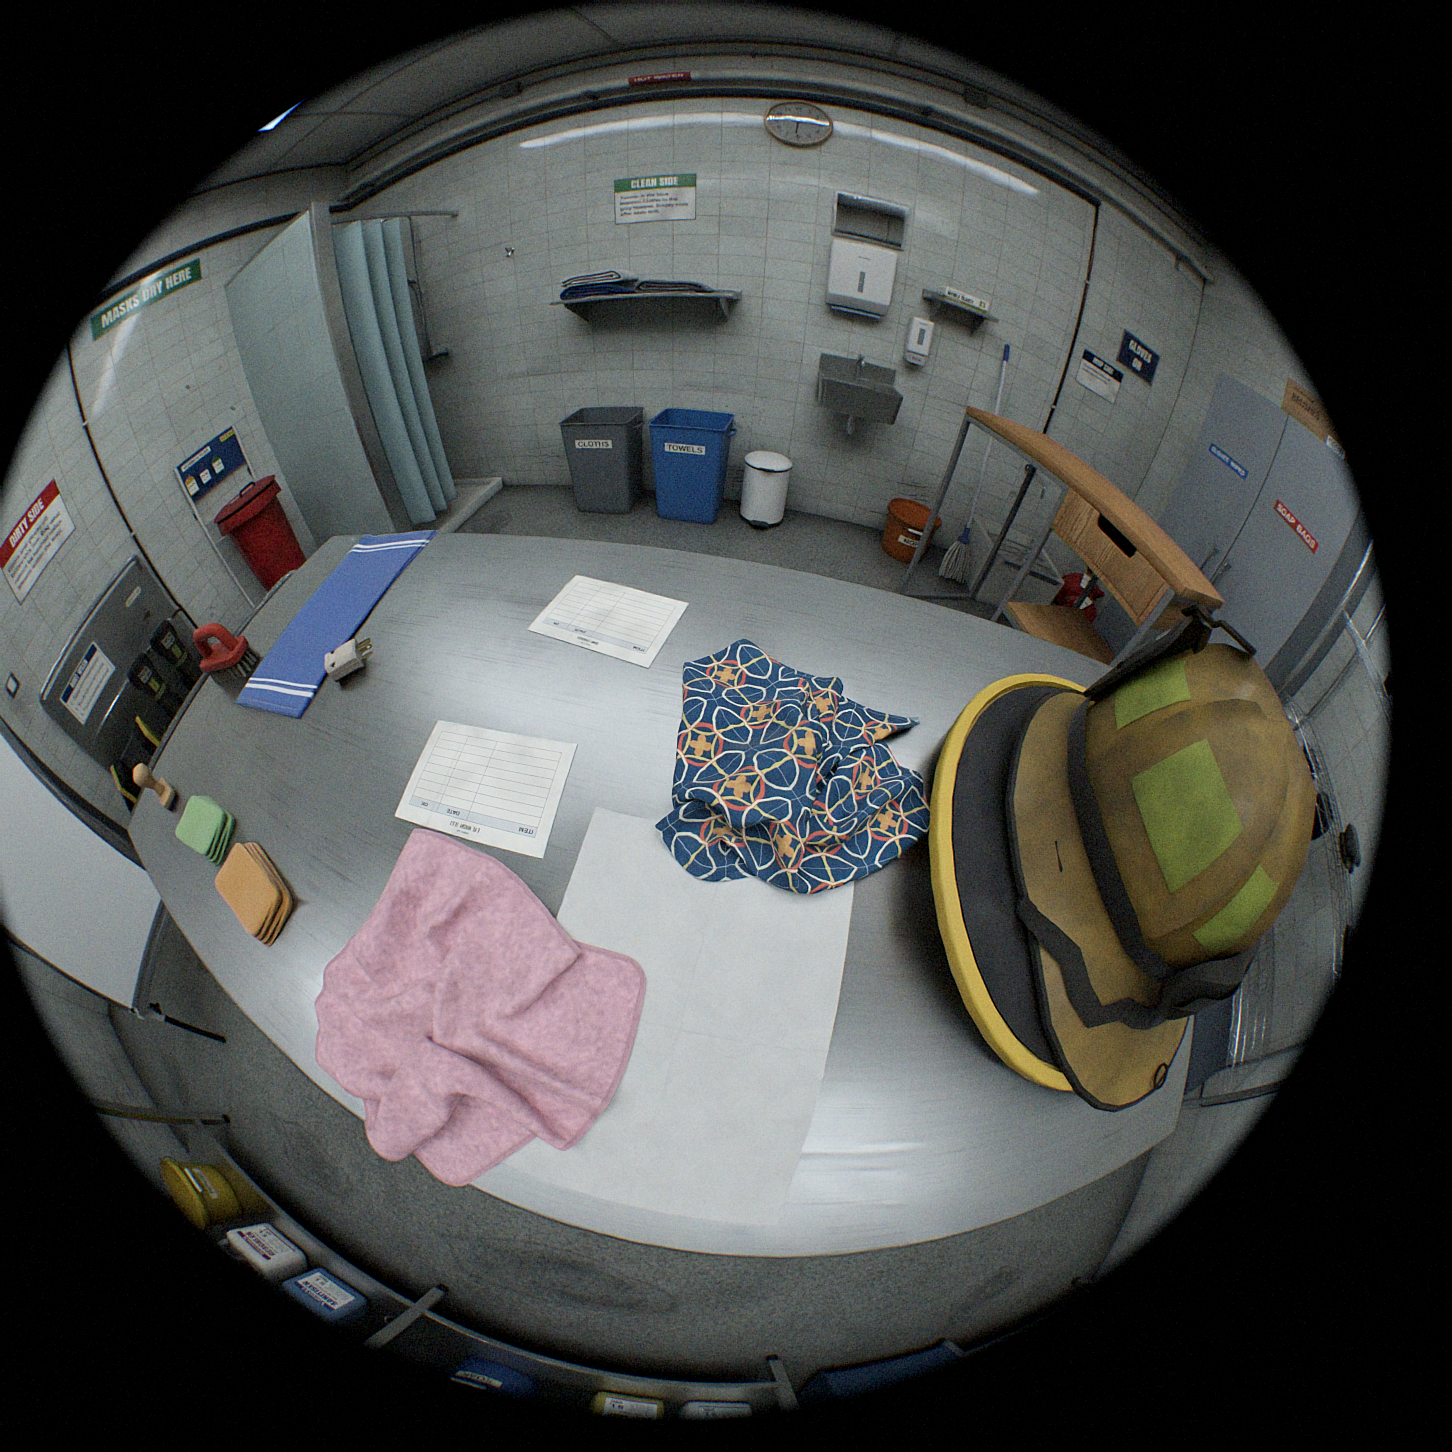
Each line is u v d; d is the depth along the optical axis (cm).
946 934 22.5
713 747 34.5
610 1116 19.3
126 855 41.6
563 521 222.7
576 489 215.5
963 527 203.5
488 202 96.1
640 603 47.0
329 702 39.1
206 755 33.7
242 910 22.4
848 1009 23.7
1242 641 10.0
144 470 61.8
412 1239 34.4
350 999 20.9
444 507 202.7
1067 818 21.8
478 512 236.1
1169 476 98.8
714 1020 23.7
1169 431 87.4
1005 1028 17.3
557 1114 18.9
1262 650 42.7
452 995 22.2
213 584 130.1
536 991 23.1
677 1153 17.7
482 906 27.6
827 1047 22.1
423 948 25.3
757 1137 18.3
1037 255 64.5
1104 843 17.6
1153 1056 10.4
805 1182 15.7
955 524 204.2
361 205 73.6
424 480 186.3
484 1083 17.8
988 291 94.8
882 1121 18.1
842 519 227.7
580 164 81.1
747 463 194.9
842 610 47.3
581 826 32.2
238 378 91.7
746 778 30.2
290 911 25.1
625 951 26.6
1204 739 11.7
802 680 38.1
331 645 44.1
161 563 92.1
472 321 161.3
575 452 195.5
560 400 203.2
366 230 65.4
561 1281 34.9
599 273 122.3
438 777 34.1
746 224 106.0
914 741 36.8
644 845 31.3
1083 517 75.4
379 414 141.1
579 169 83.9
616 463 198.2
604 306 153.3
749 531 215.4
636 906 28.6
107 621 63.8
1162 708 15.5
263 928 22.4
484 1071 18.7
